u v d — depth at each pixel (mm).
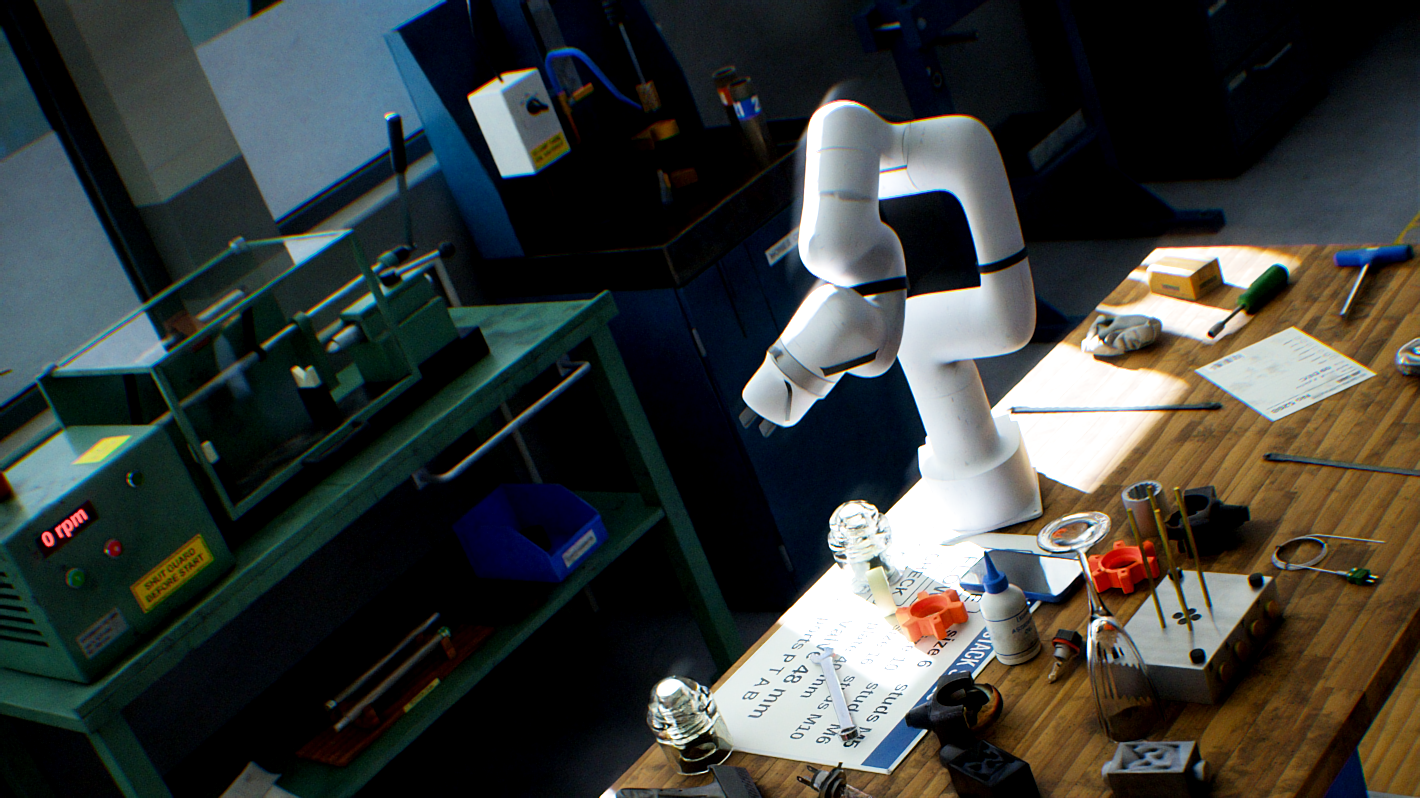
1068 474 2439
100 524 2968
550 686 4282
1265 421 2390
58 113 3446
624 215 4119
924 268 5253
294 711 3620
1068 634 2078
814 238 2100
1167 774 1822
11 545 2855
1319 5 5782
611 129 4058
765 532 4068
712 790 2045
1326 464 2255
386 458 3286
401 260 3654
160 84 3487
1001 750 1935
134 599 3029
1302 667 1954
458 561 3923
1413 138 5281
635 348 3942
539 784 3963
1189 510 2221
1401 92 5601
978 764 1928
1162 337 2675
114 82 3414
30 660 3064
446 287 4033
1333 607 2021
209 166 3591
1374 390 2367
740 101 3974
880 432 4260
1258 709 1921
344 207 3956
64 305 3529
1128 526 2289
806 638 2312
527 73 3778
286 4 3814
